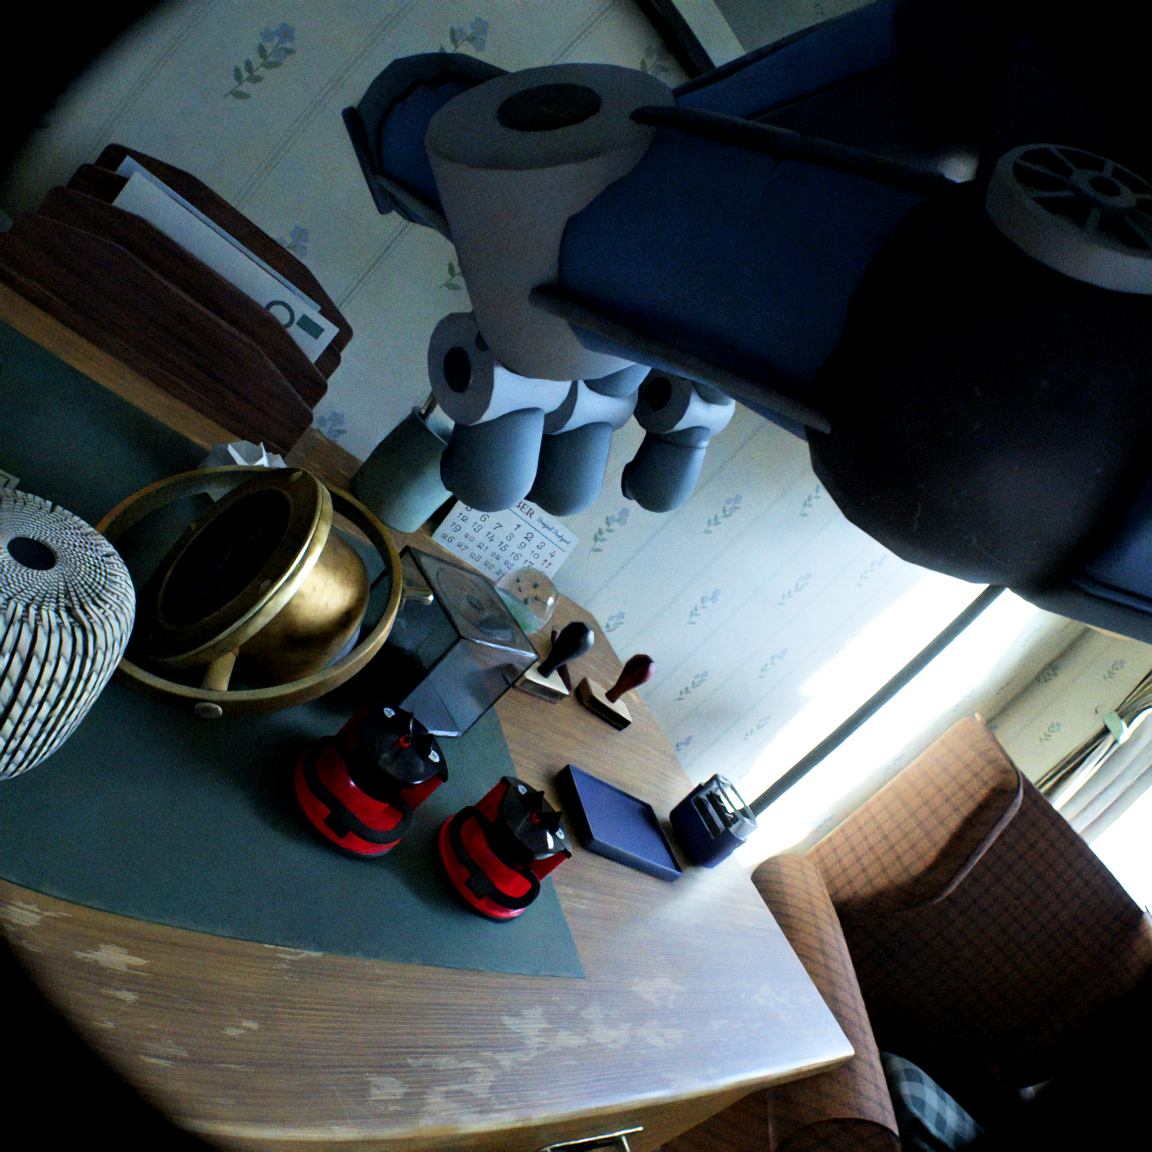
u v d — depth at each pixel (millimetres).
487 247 68
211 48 461
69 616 154
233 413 477
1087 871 1131
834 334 53
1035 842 1145
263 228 557
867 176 51
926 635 1376
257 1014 178
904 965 1175
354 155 552
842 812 1741
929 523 51
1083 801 1523
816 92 71
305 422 501
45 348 359
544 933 311
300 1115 160
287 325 515
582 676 672
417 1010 223
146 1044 144
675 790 616
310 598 257
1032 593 55
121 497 319
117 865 180
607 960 331
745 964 438
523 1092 225
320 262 592
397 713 296
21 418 295
